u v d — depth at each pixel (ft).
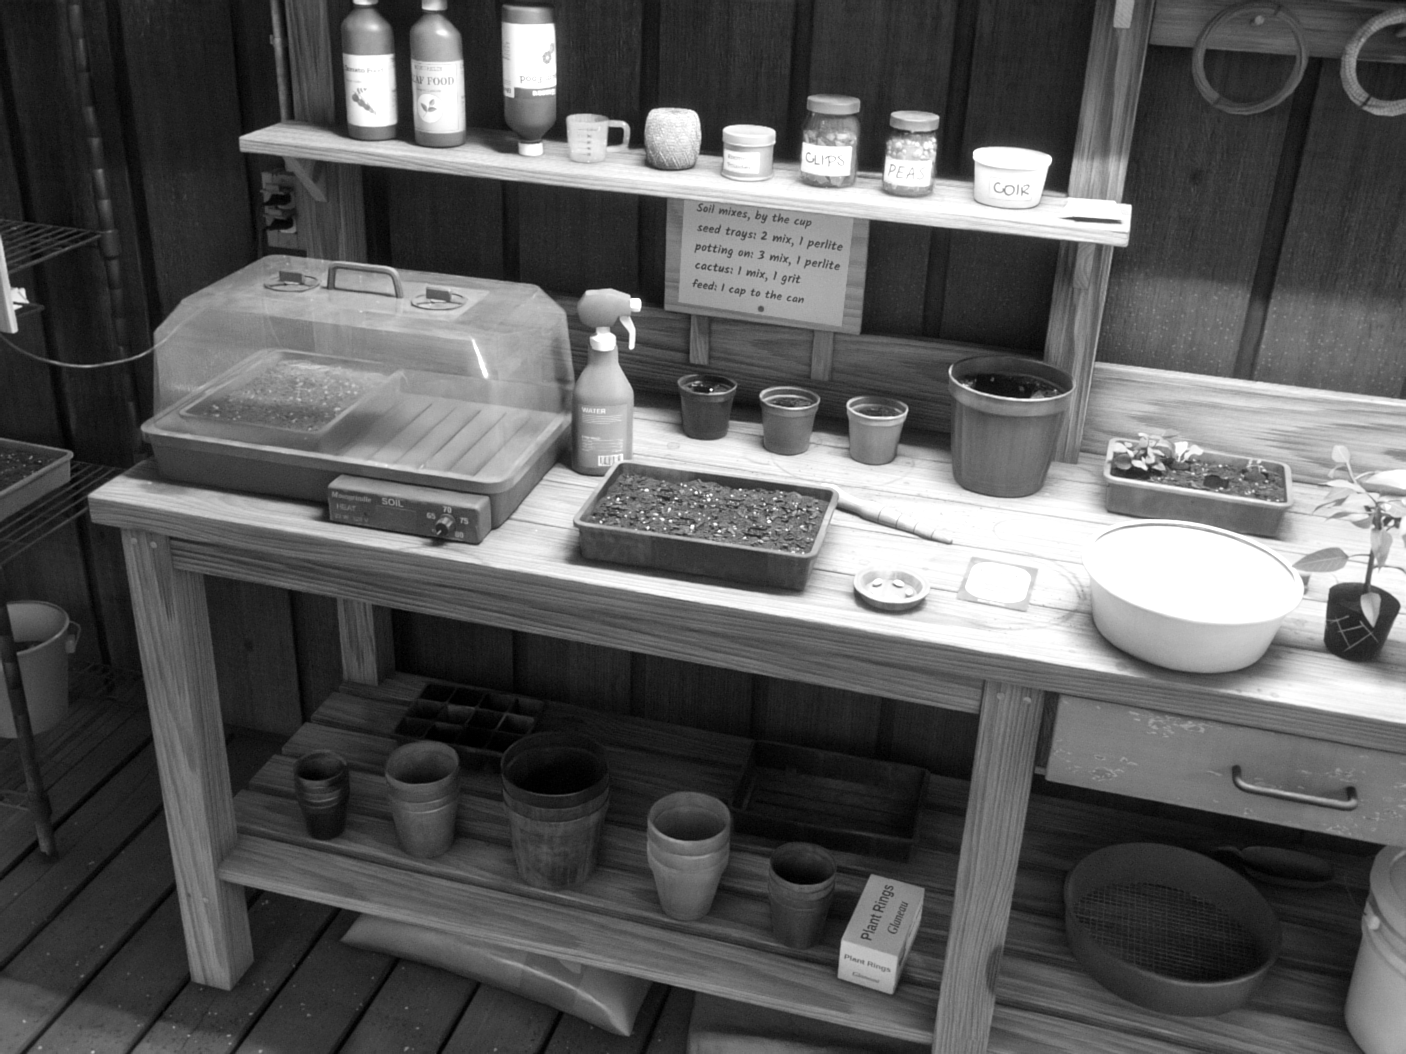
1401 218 6.343
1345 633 5.341
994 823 5.792
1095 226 5.973
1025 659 5.333
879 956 6.511
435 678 8.756
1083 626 5.539
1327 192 6.379
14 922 7.900
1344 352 6.644
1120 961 6.501
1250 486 6.363
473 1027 7.354
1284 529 6.358
